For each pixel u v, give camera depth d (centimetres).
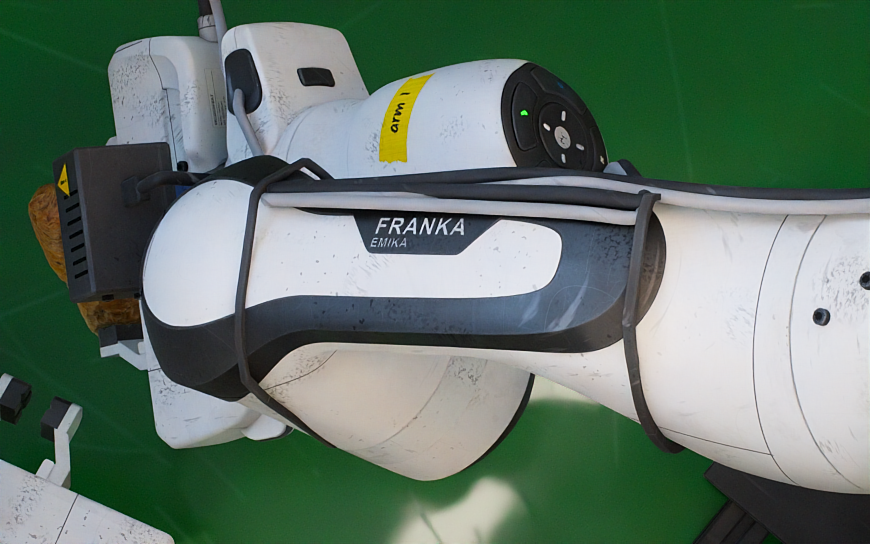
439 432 108.5
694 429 93.1
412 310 96.3
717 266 91.5
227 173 105.0
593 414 158.0
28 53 160.3
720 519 154.3
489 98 108.2
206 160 122.7
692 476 157.6
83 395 158.1
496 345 94.6
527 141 107.7
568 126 110.3
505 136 107.5
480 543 157.2
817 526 153.7
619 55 160.3
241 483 157.6
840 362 87.5
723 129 159.9
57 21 160.5
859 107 160.0
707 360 91.0
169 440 125.9
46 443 157.8
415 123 110.2
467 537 157.2
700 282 91.5
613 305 91.5
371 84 160.1
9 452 157.7
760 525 154.3
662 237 92.3
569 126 110.3
